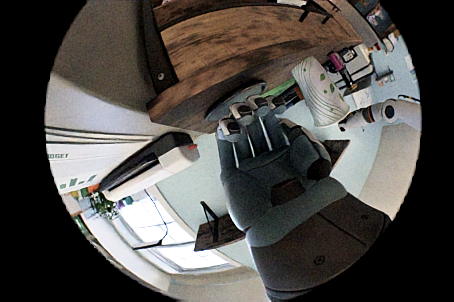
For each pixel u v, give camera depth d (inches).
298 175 2.28
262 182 2.48
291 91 19.82
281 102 3.14
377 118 7.04
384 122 30.51
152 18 4.31
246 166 3.38
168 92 2.92
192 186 19.37
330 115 4.96
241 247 17.13
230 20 4.67
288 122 4.32
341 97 4.60
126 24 2.86
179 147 6.91
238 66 3.24
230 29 4.53
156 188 17.72
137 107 2.99
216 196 19.51
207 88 3.08
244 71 3.29
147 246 8.15
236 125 2.97
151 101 2.82
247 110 2.92
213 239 11.92
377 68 24.86
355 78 13.70
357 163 24.37
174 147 6.66
